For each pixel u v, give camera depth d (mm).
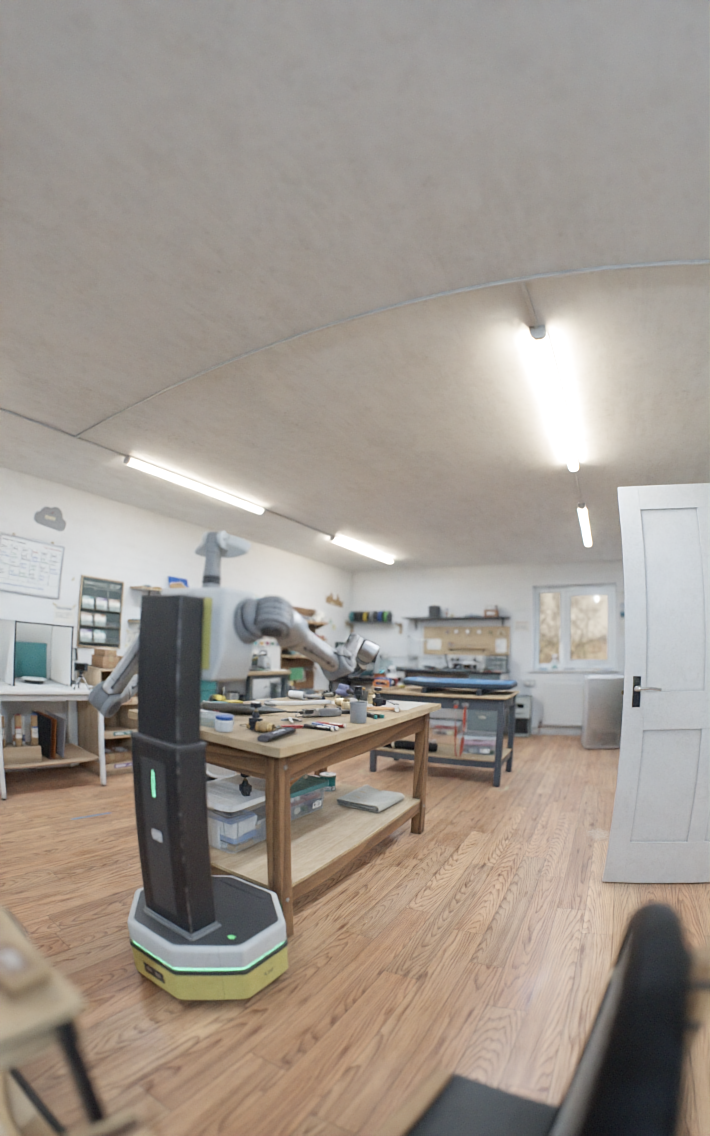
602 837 2427
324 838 2068
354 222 1104
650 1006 227
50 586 3274
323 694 3109
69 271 1144
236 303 1469
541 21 444
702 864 1639
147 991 1002
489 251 1193
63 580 3398
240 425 2516
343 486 3582
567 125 694
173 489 3632
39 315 1332
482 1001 1098
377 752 4276
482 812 3101
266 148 817
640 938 355
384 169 903
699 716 1797
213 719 1928
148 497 3830
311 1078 755
